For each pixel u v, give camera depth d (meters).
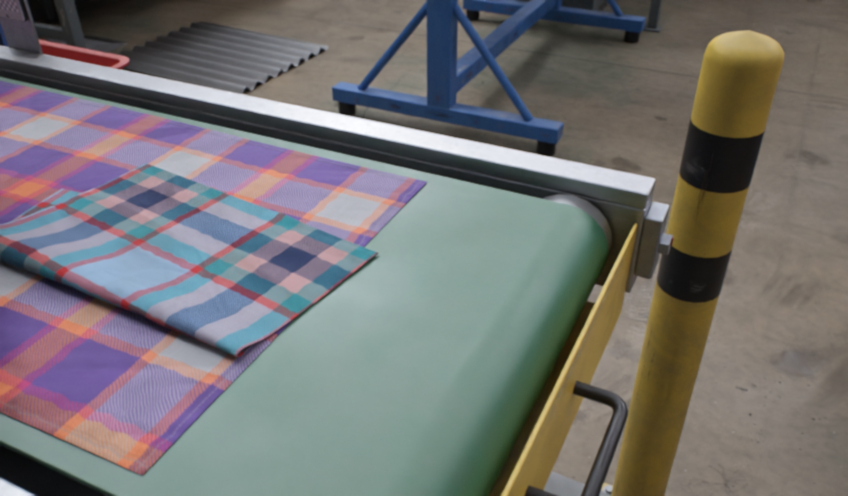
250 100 0.779
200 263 0.559
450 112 2.458
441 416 0.439
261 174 0.674
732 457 1.414
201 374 0.468
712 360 1.627
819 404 1.520
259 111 0.757
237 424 0.435
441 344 0.489
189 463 0.413
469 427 0.440
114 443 0.424
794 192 2.193
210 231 0.593
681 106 2.686
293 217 0.614
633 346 1.667
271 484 0.401
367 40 3.286
